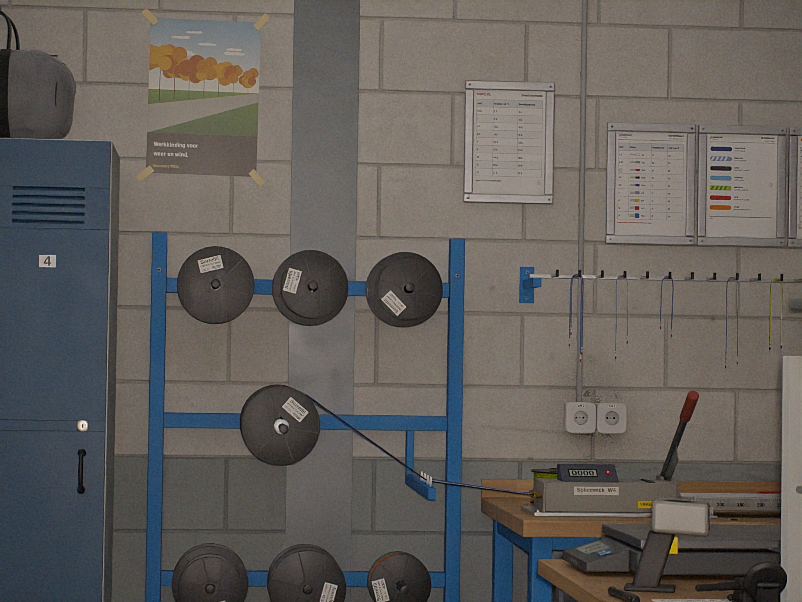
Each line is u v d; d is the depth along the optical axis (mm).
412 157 5696
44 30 5611
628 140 5747
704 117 5773
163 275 5557
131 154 5626
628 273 5744
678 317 5755
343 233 5668
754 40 5790
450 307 5627
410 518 5674
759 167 5780
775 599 2797
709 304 5763
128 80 5629
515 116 5720
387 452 5212
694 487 5716
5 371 5070
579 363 5707
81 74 5618
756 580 2800
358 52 5682
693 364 5756
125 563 5601
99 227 5098
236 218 5648
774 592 2795
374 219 5683
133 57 5632
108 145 5104
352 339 5664
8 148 5082
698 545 3684
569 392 5722
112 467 5473
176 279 5565
